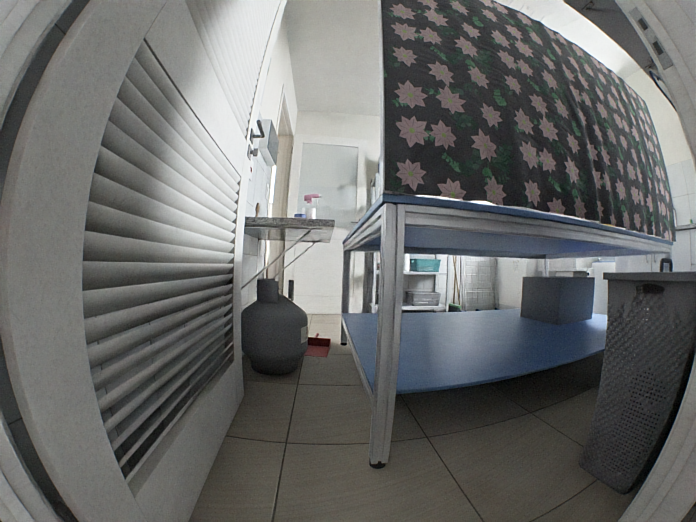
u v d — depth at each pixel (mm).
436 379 701
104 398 205
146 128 298
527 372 682
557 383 955
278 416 832
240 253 942
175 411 625
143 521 166
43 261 136
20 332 96
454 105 632
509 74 649
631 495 172
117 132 234
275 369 1206
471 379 680
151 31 222
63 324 158
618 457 276
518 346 951
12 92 68
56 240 154
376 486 503
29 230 116
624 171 712
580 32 1166
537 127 654
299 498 447
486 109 638
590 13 398
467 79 627
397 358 597
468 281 3337
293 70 2392
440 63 627
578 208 652
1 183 128
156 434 495
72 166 165
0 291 84
